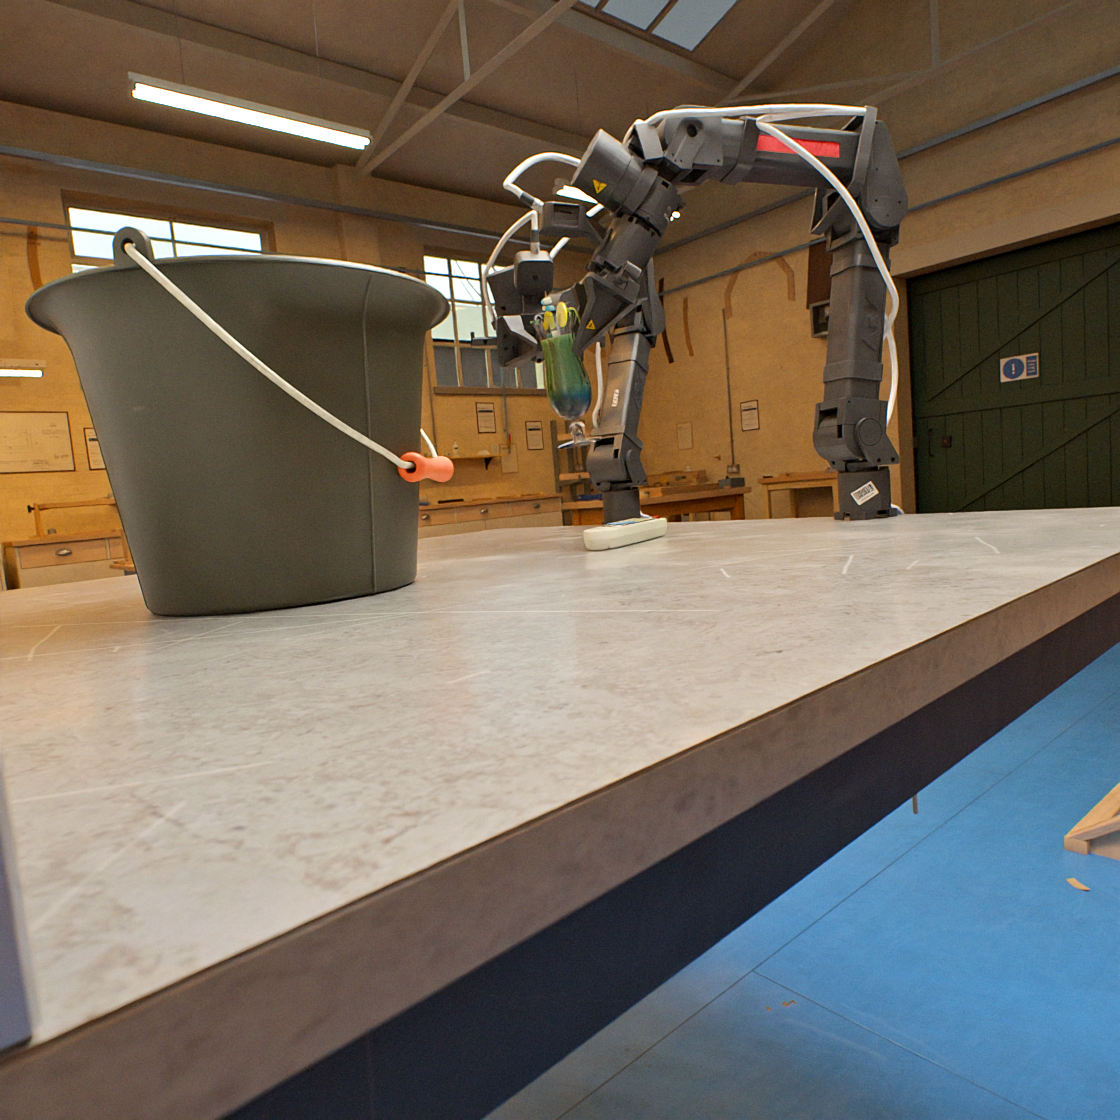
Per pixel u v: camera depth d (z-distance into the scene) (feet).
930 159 22.270
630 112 25.080
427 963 0.491
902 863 5.866
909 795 1.029
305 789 0.644
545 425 28.694
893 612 1.170
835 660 0.914
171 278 1.651
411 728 0.791
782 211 26.041
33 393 18.584
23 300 18.425
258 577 1.828
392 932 0.474
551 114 24.149
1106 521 2.215
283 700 0.957
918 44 22.125
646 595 1.569
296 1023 0.434
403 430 2.033
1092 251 20.633
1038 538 1.950
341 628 1.491
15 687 1.192
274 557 1.827
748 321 27.600
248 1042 0.417
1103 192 19.261
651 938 0.685
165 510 1.810
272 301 1.719
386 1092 0.510
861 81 21.331
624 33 21.697
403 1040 0.518
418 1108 0.527
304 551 1.850
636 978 0.673
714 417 29.275
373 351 1.896
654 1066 4.053
